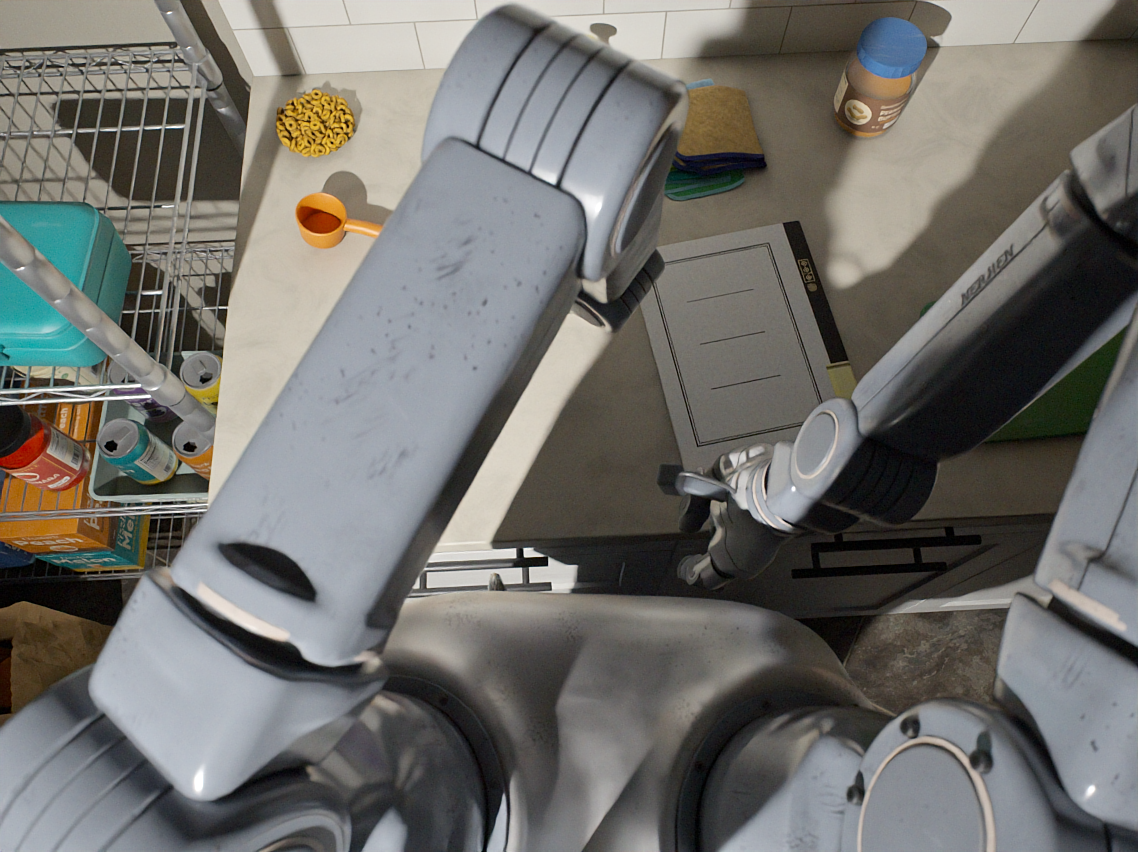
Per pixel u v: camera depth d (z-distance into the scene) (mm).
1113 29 1101
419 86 1096
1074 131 1066
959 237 1014
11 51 1059
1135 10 1074
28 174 1270
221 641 310
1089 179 407
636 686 522
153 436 1199
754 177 1045
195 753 303
